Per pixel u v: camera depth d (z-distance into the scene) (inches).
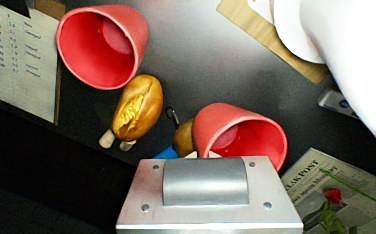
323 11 6.44
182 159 7.98
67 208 101.45
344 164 17.22
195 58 15.05
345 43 4.79
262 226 6.33
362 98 4.06
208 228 6.44
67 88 18.63
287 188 19.81
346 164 17.20
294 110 15.71
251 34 12.95
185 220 6.65
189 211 6.95
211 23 13.63
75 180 87.59
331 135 16.21
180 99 17.06
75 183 88.77
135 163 22.16
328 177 18.23
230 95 16.05
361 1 4.87
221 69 15.12
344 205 19.59
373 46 3.83
